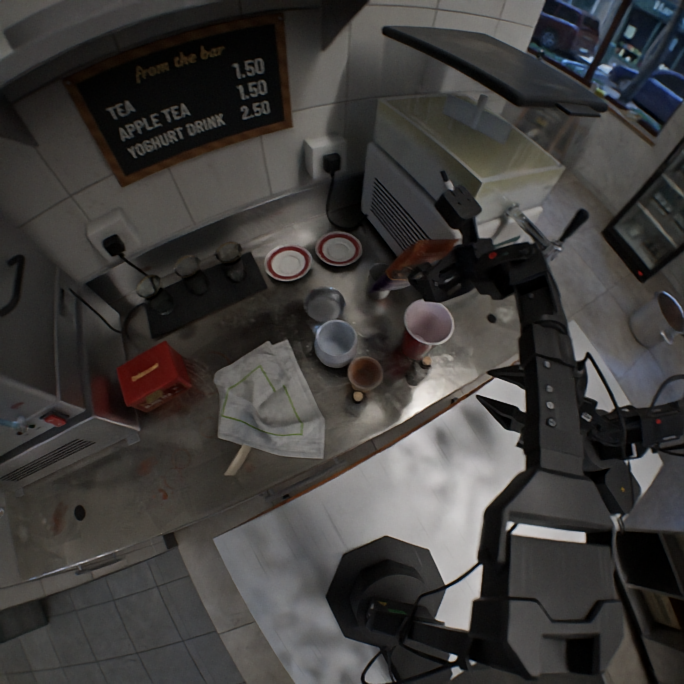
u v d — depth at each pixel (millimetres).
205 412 573
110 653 910
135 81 318
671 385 1600
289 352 628
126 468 517
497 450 553
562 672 101
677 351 1720
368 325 662
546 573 133
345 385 607
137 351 617
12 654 765
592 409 345
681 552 747
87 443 470
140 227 564
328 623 422
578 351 647
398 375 619
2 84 137
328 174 643
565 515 154
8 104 224
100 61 263
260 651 1014
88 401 420
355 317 668
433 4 383
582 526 152
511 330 673
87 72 263
